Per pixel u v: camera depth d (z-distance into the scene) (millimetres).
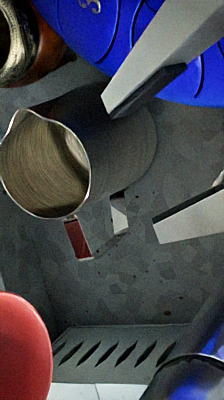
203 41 156
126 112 192
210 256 561
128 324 630
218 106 406
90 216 604
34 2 420
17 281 622
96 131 465
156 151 547
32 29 450
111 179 484
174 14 150
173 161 544
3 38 527
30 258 642
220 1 134
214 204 162
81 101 484
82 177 577
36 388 498
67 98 489
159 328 607
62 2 388
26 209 494
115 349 590
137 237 588
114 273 615
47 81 570
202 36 152
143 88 175
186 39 150
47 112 463
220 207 160
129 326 627
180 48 156
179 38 152
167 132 536
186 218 175
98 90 507
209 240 556
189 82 384
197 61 366
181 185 549
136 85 175
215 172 530
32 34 451
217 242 553
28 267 638
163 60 161
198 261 568
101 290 630
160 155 547
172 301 597
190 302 588
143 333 606
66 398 559
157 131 540
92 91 504
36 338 499
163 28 156
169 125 533
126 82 179
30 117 501
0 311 500
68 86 563
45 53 467
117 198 547
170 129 534
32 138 531
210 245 557
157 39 159
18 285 623
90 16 380
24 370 510
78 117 463
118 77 182
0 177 492
